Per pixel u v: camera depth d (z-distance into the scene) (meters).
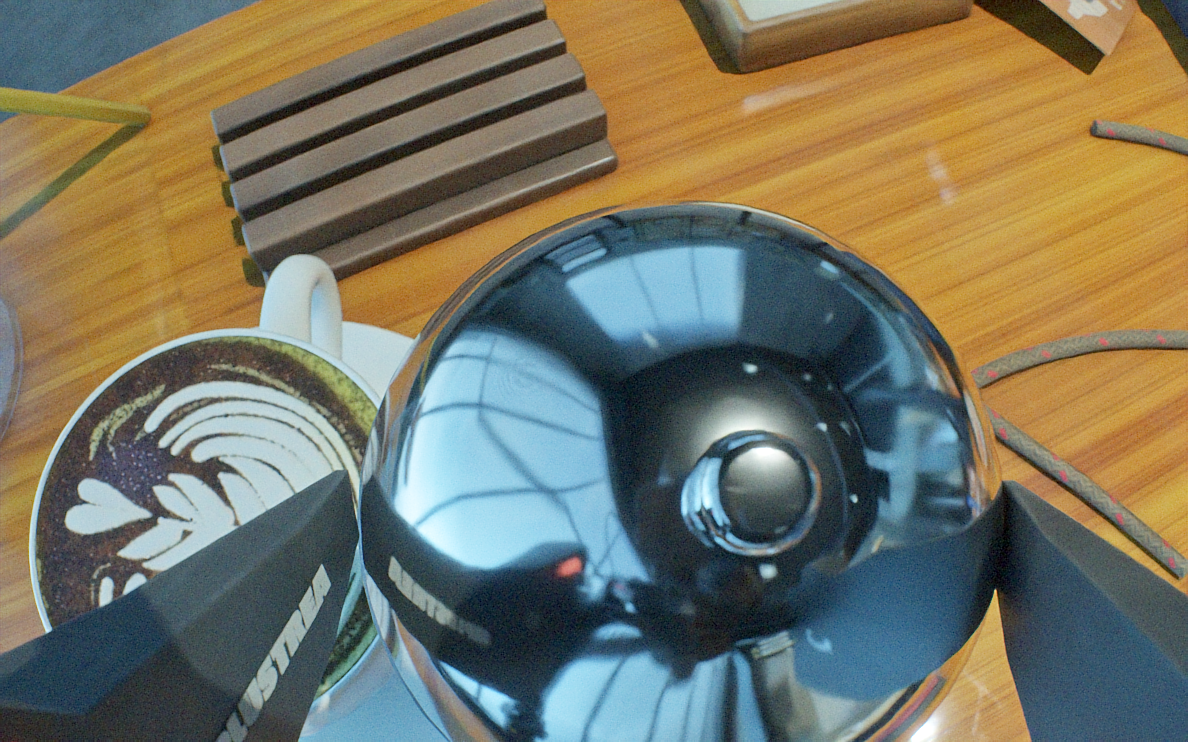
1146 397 0.300
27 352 0.325
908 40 0.358
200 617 0.091
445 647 0.106
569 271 0.111
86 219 0.345
